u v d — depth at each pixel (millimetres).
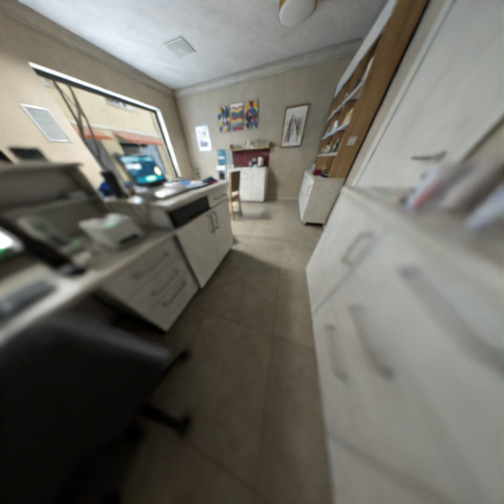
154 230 745
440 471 219
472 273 216
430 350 260
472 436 195
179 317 1037
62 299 376
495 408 181
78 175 666
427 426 244
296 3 1352
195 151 3743
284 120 2732
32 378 145
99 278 447
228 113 2952
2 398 129
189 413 636
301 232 2120
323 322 728
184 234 814
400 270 316
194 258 965
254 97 2673
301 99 2489
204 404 658
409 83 956
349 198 675
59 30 1532
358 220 583
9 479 144
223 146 3430
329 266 787
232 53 2047
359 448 371
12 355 143
